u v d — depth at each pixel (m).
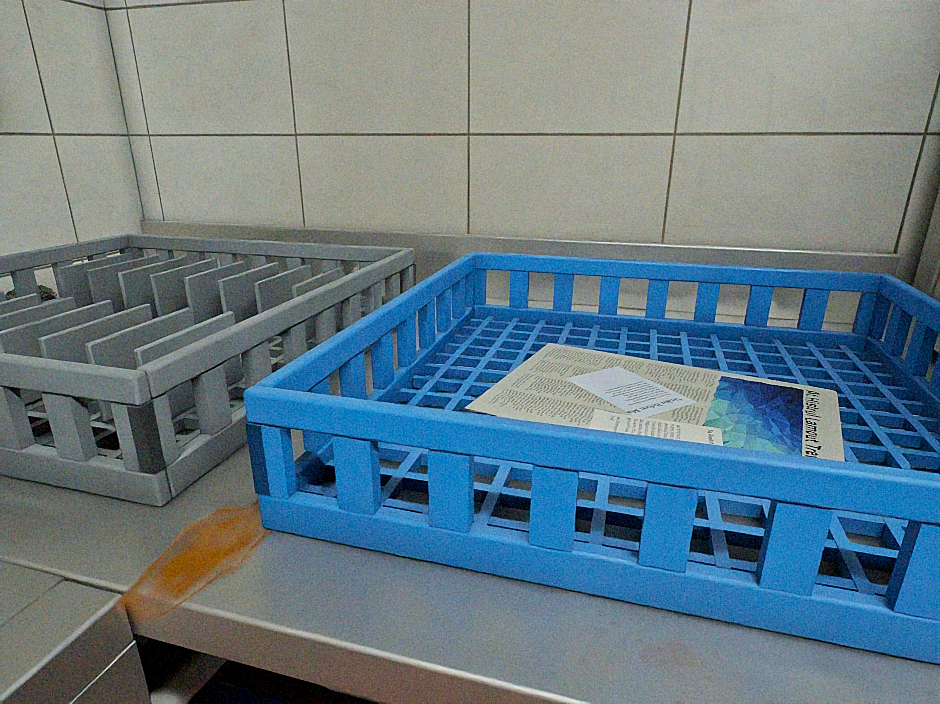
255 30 0.935
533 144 0.874
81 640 0.309
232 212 1.059
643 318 0.755
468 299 0.800
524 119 0.866
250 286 0.752
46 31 0.904
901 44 0.715
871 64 0.730
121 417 0.389
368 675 0.301
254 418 0.356
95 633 0.317
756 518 0.399
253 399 0.352
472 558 0.345
